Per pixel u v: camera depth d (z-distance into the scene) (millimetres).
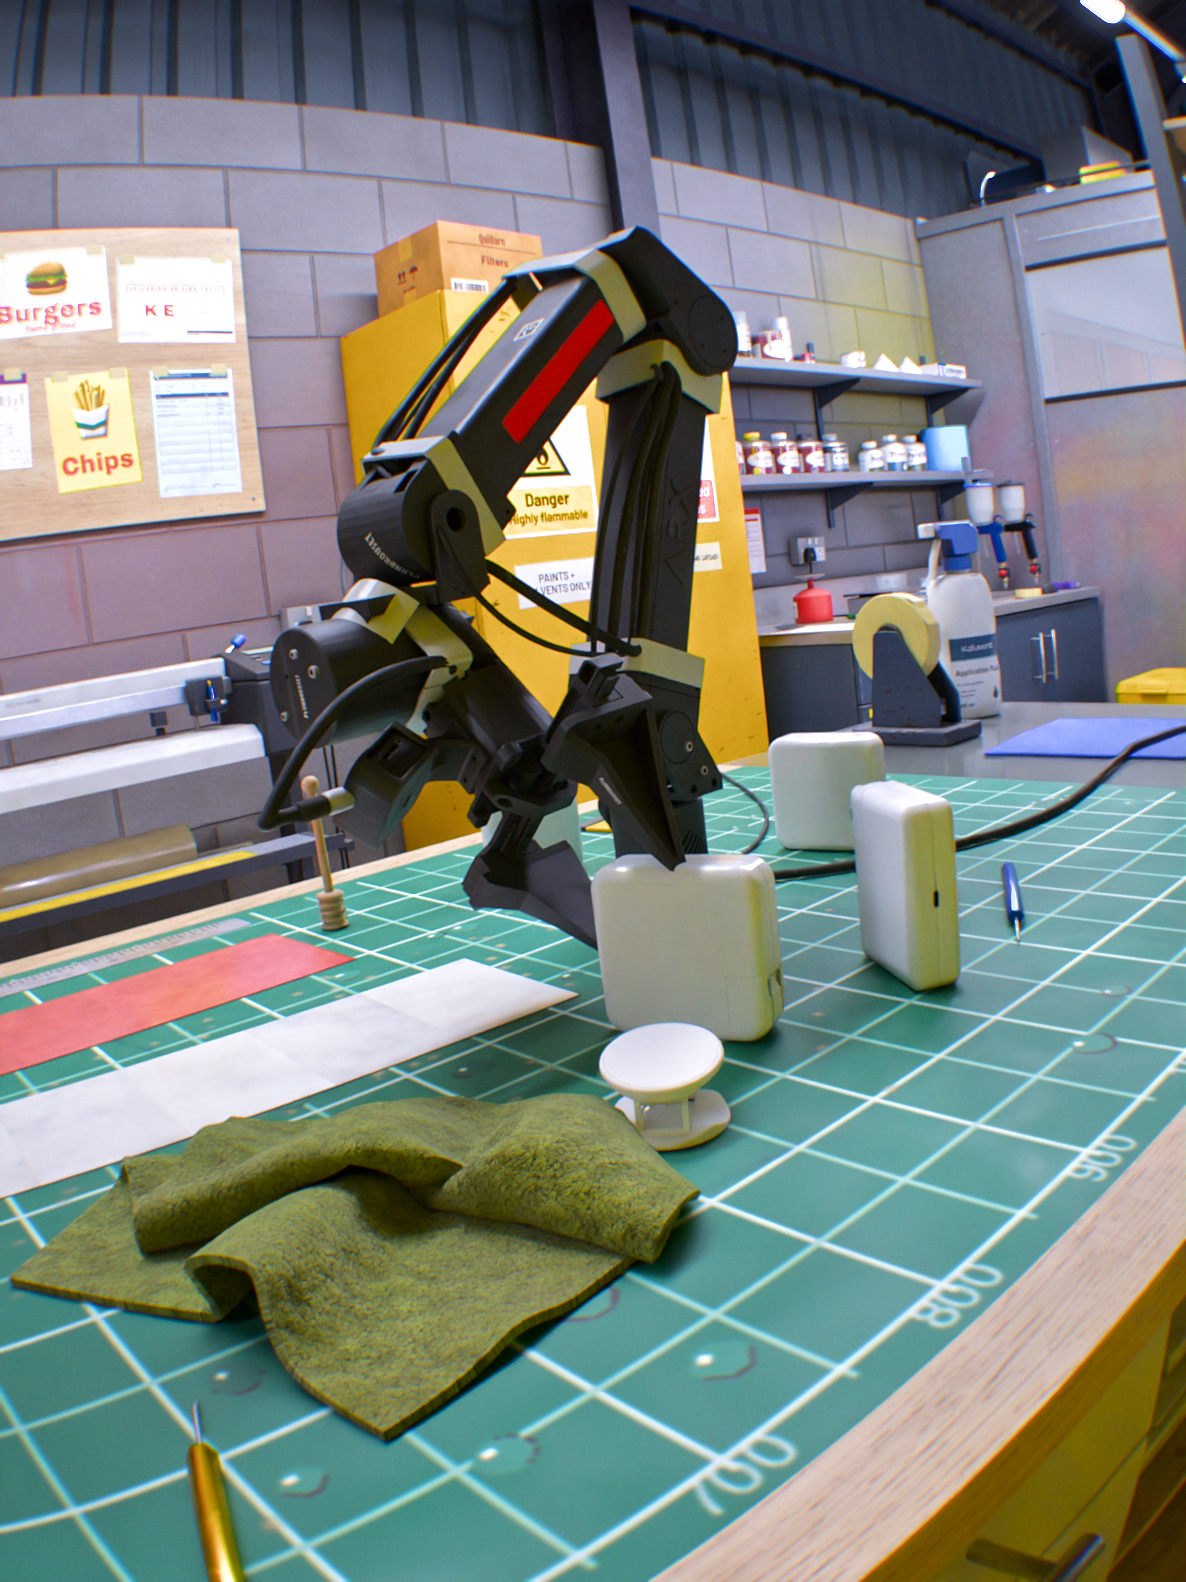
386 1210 414
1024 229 4151
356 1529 258
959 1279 343
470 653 610
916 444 4195
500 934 789
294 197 2725
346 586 712
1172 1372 657
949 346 4532
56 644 2424
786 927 729
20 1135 519
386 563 617
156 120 2454
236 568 2703
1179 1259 334
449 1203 414
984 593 1435
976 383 4368
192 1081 579
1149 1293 319
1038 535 4429
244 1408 313
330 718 542
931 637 1303
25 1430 292
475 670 632
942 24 5104
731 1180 430
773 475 3580
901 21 4854
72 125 2312
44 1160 491
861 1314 334
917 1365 304
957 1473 255
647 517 713
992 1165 410
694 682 754
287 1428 303
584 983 673
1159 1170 381
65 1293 374
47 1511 252
